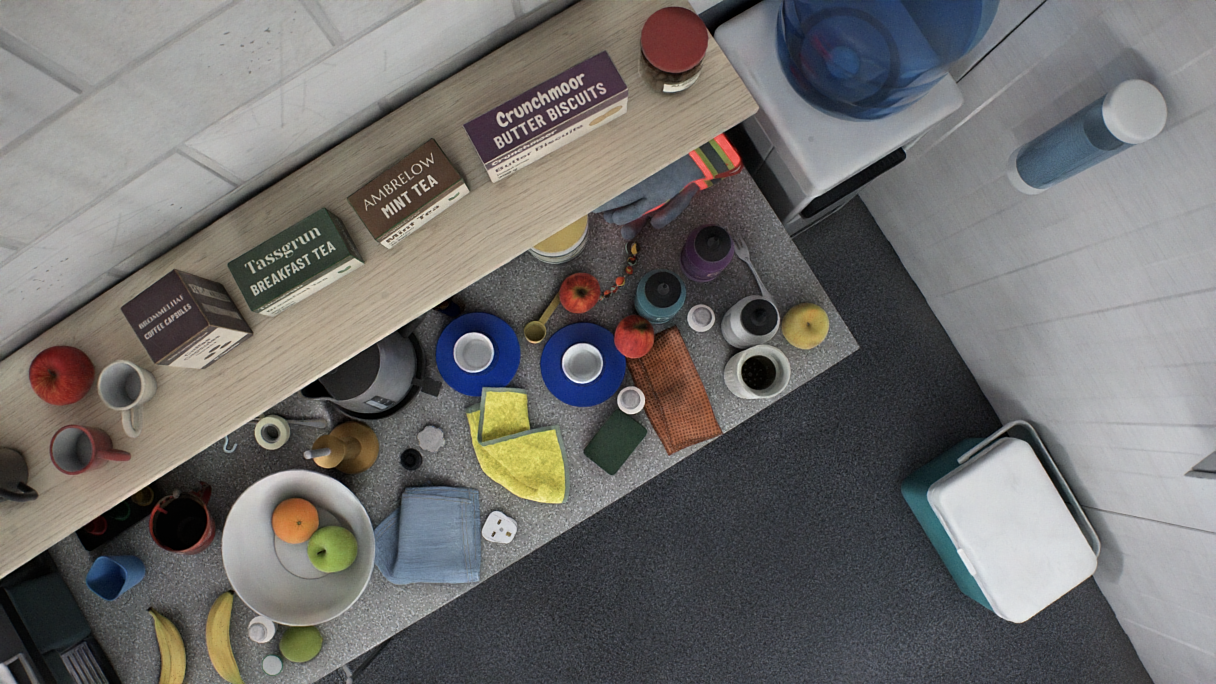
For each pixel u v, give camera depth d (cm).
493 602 259.6
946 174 209.7
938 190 218.2
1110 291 173.7
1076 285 184.1
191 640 169.5
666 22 119.8
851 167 168.8
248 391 127.7
